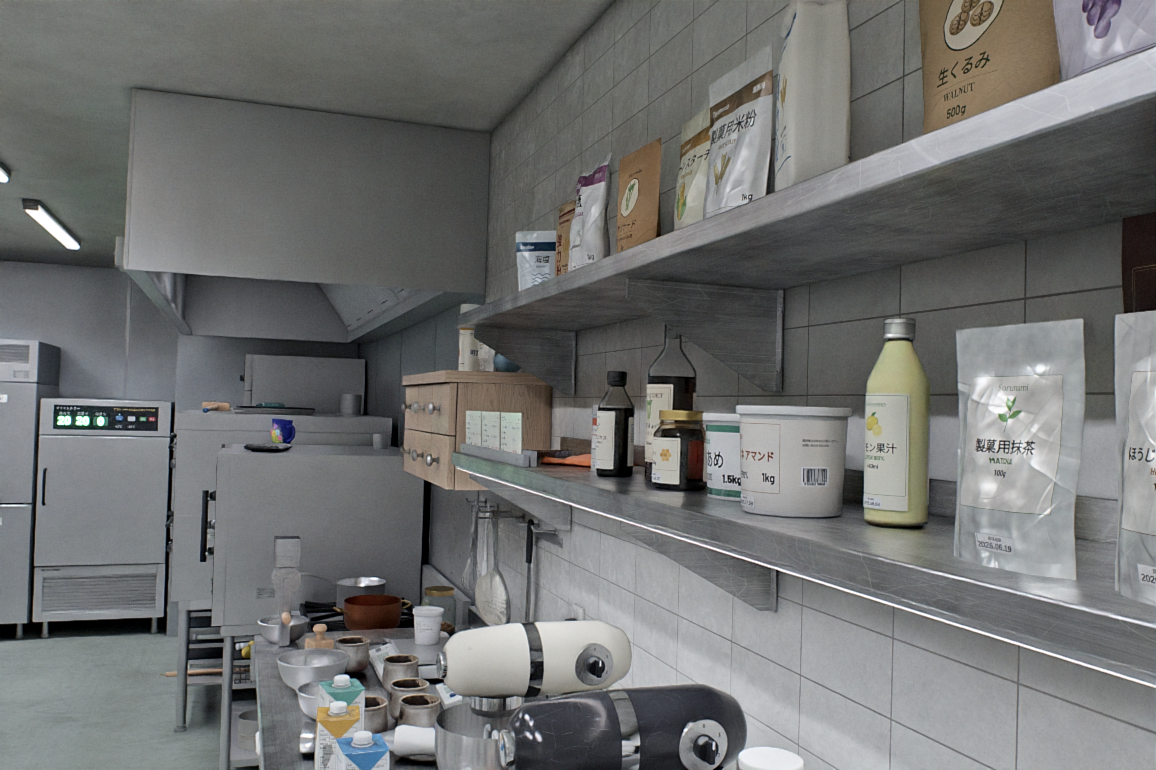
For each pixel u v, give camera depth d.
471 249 3.161
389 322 4.383
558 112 2.494
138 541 6.117
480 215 3.173
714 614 1.587
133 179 2.807
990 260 1.027
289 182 2.962
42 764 3.943
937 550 0.794
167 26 2.343
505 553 2.820
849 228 0.943
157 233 2.828
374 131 3.056
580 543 2.214
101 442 6.051
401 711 2.000
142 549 6.124
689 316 1.376
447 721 1.641
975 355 0.755
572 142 2.377
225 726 3.610
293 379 5.847
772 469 1.027
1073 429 0.672
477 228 3.169
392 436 4.966
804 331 1.365
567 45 2.401
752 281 1.340
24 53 2.550
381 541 3.810
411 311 3.836
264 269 2.932
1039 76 0.821
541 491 1.606
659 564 1.800
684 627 1.690
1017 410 0.706
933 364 1.107
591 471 1.687
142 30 2.372
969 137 0.672
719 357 1.392
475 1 2.154
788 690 1.368
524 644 1.566
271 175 2.944
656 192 1.564
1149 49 0.538
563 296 1.585
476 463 2.024
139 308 6.869
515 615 2.698
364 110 2.982
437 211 3.123
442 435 2.426
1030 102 0.620
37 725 4.407
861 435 1.231
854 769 1.216
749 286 1.394
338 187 3.014
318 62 2.569
